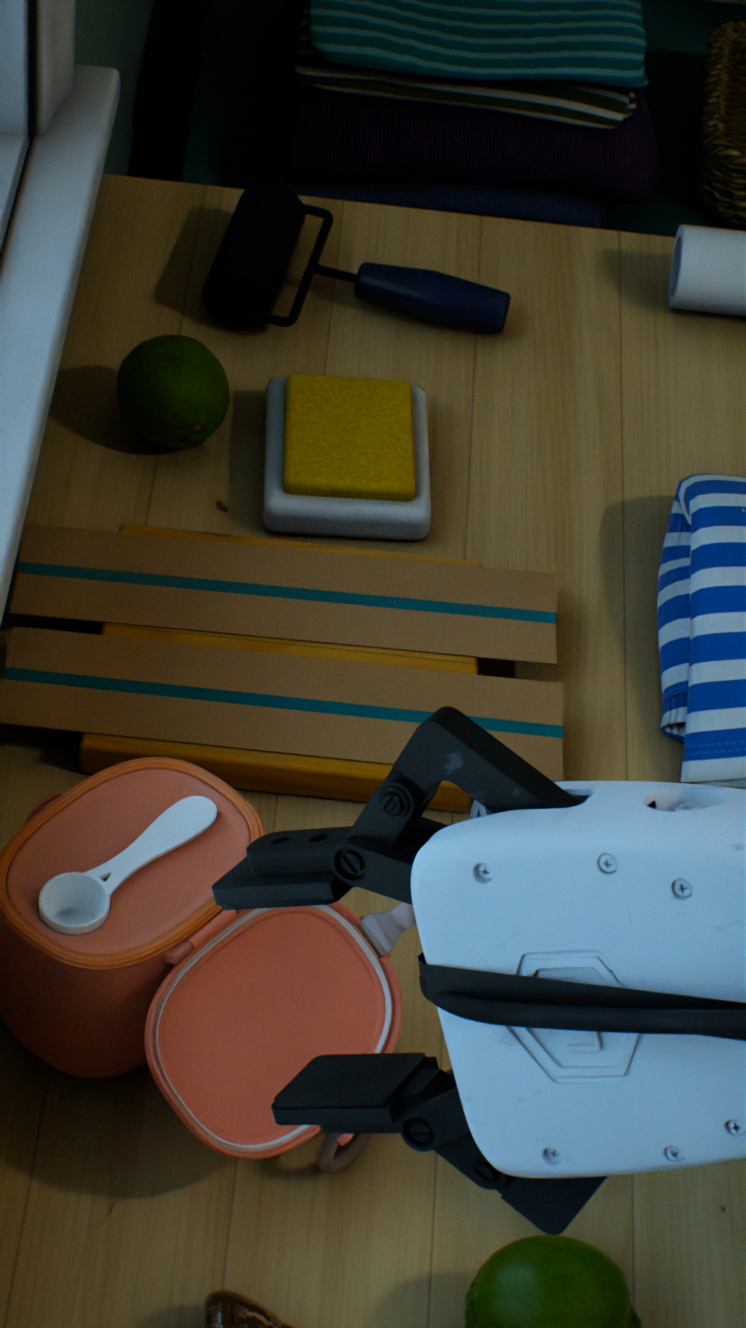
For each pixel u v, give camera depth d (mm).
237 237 1617
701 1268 1183
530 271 1690
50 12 1400
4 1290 1141
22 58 1395
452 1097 734
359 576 1443
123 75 1959
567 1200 738
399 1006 1205
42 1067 1224
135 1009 1170
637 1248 1187
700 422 1600
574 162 1941
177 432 1502
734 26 2096
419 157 1930
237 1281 1155
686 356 1644
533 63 1911
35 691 1359
